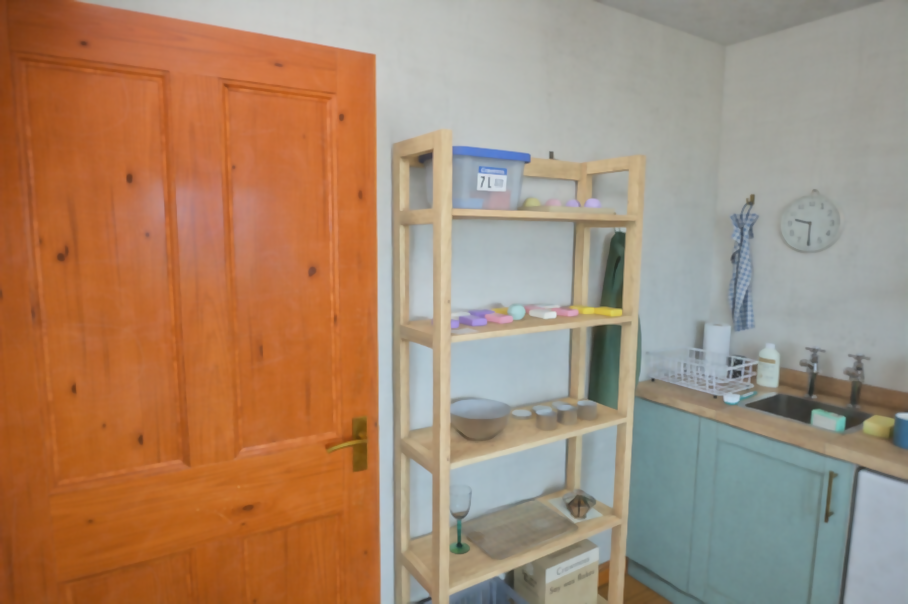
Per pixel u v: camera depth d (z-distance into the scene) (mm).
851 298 2092
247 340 1277
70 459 1120
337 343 1382
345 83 1315
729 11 2067
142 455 1189
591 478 2271
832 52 2094
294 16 1431
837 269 2128
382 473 1726
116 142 1101
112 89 1087
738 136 2431
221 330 1233
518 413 1882
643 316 2340
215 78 1170
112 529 1163
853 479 1635
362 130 1350
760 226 2373
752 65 2358
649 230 2300
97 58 1059
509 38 1808
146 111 1122
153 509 1201
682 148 2361
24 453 1068
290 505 1361
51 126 1044
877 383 2035
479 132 1784
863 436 1708
